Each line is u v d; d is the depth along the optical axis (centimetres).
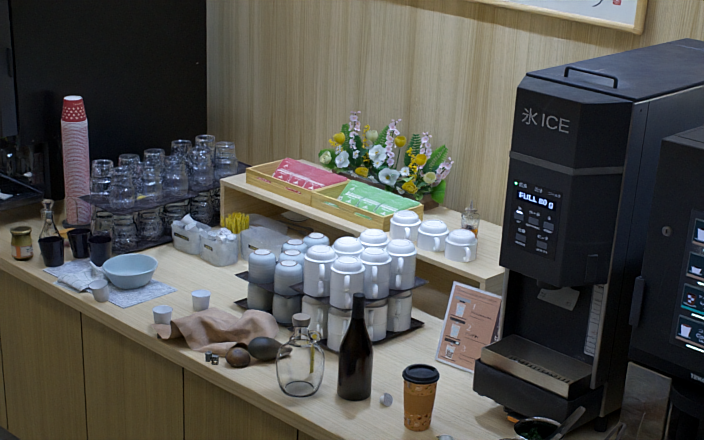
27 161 401.3
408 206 359.0
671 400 251.0
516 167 259.8
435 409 293.3
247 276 341.6
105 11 387.9
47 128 387.4
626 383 263.0
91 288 340.4
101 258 364.0
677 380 253.2
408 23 374.3
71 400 370.5
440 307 348.3
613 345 273.8
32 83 378.4
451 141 375.1
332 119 409.2
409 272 325.4
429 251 341.5
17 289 375.4
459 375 310.1
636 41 321.0
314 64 408.1
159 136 419.1
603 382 276.3
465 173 374.7
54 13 375.6
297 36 410.2
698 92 262.9
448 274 371.0
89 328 351.4
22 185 402.5
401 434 281.9
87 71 390.7
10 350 389.7
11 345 388.3
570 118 246.8
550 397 272.7
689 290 244.1
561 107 247.6
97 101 397.0
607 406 281.4
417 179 374.2
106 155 406.5
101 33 389.6
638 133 251.6
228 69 439.9
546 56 342.1
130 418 349.0
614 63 275.0
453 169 377.7
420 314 343.4
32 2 369.3
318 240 348.2
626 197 256.6
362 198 365.0
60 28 378.8
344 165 383.1
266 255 335.7
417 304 349.7
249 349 310.4
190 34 413.9
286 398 295.7
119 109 404.0
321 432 284.2
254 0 420.2
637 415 263.3
